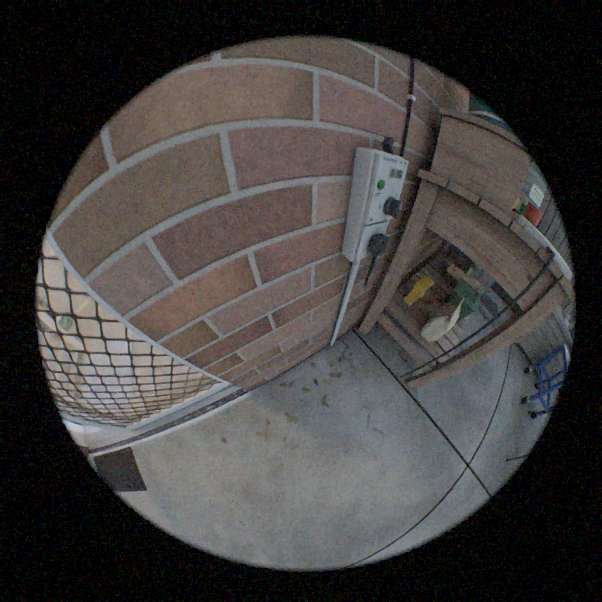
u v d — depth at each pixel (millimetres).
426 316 665
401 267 482
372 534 202
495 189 139
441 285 806
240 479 423
